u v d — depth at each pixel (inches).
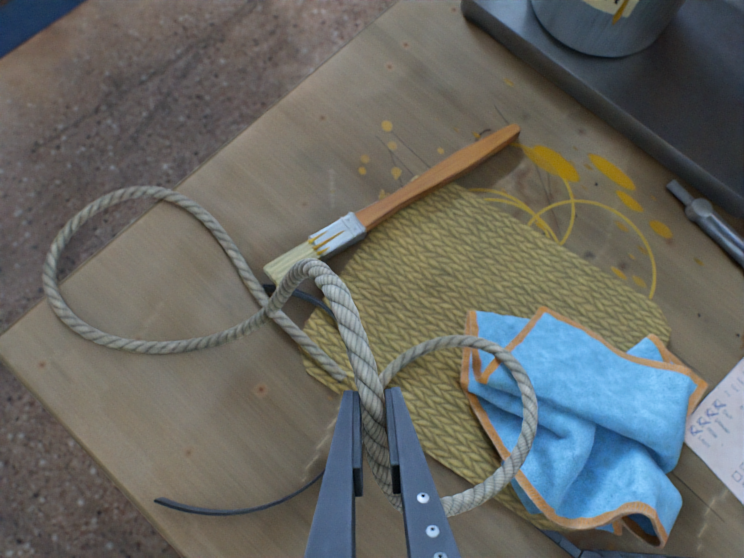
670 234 14.04
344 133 14.39
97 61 54.06
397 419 5.57
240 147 14.05
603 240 13.89
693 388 12.70
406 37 15.51
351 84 14.89
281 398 12.14
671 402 10.77
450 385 12.30
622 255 13.80
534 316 12.59
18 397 43.66
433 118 14.72
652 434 10.48
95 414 11.77
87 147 51.03
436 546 4.07
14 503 41.25
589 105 14.90
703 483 12.16
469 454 11.85
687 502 12.00
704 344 13.19
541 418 11.06
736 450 12.39
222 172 13.80
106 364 12.12
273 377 12.27
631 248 13.88
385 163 14.18
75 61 53.90
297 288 12.96
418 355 12.14
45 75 53.17
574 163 14.53
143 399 11.94
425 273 13.11
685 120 15.14
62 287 12.60
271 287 12.49
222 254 13.11
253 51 55.66
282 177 13.86
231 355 12.36
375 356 12.39
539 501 10.43
